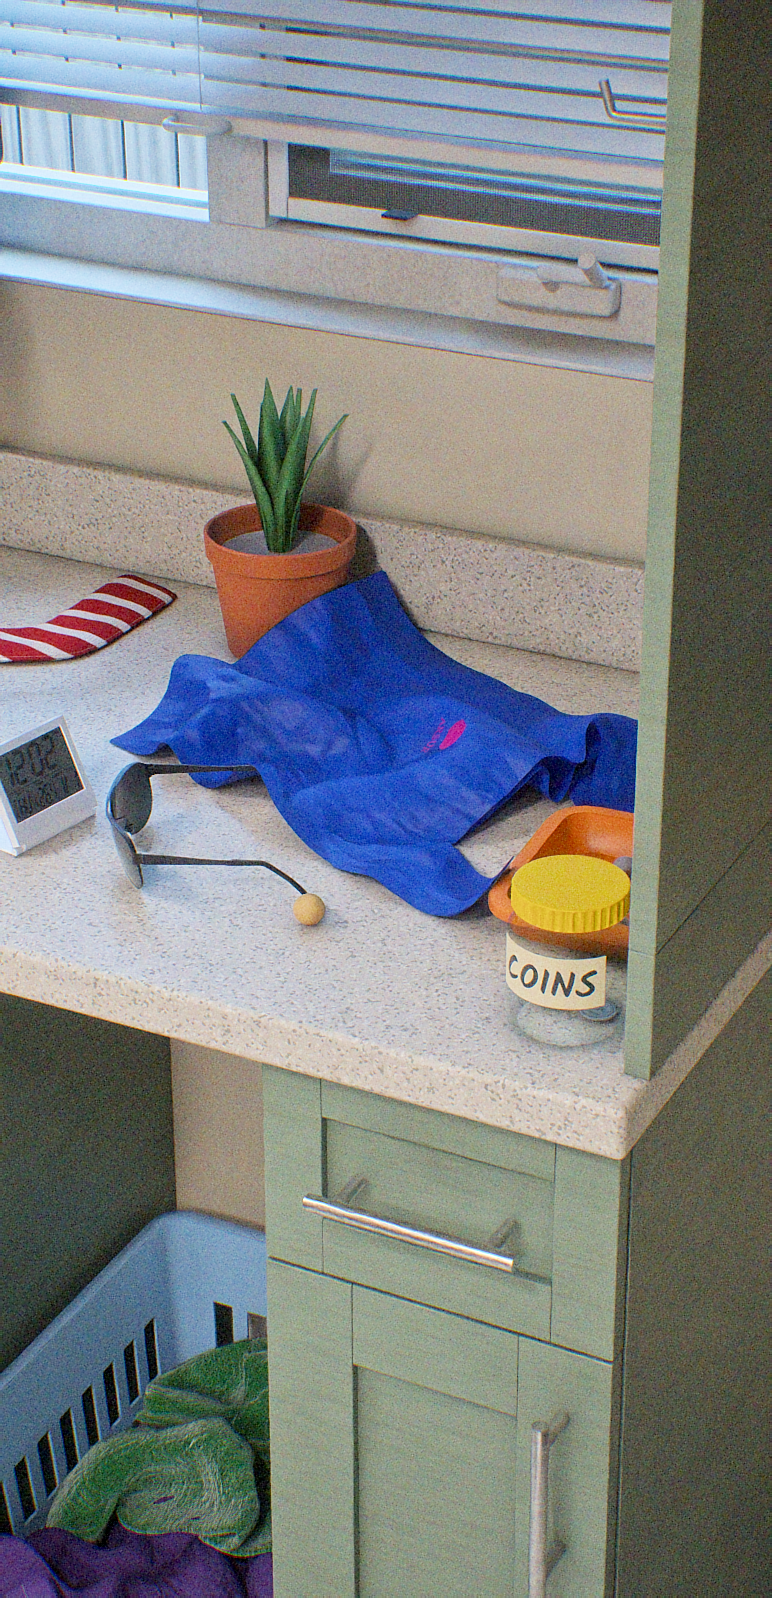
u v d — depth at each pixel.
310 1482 2.061
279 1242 1.979
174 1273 2.791
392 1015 1.868
